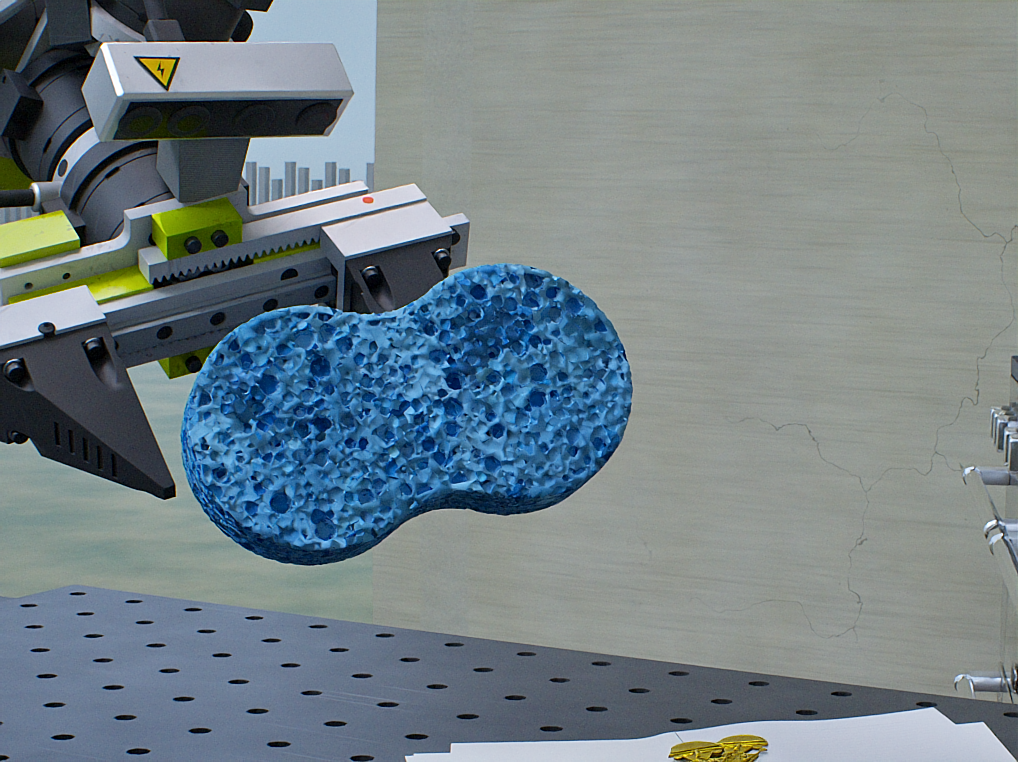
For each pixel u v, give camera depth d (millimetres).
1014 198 3296
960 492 3397
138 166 771
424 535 3851
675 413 3600
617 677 1301
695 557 3618
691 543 3618
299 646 1365
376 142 3792
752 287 3509
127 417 704
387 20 3751
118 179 769
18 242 736
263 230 763
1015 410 2769
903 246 3386
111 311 737
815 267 3456
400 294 761
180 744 1124
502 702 1233
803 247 3461
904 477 3436
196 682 1262
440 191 3746
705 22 3484
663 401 3607
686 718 1206
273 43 748
